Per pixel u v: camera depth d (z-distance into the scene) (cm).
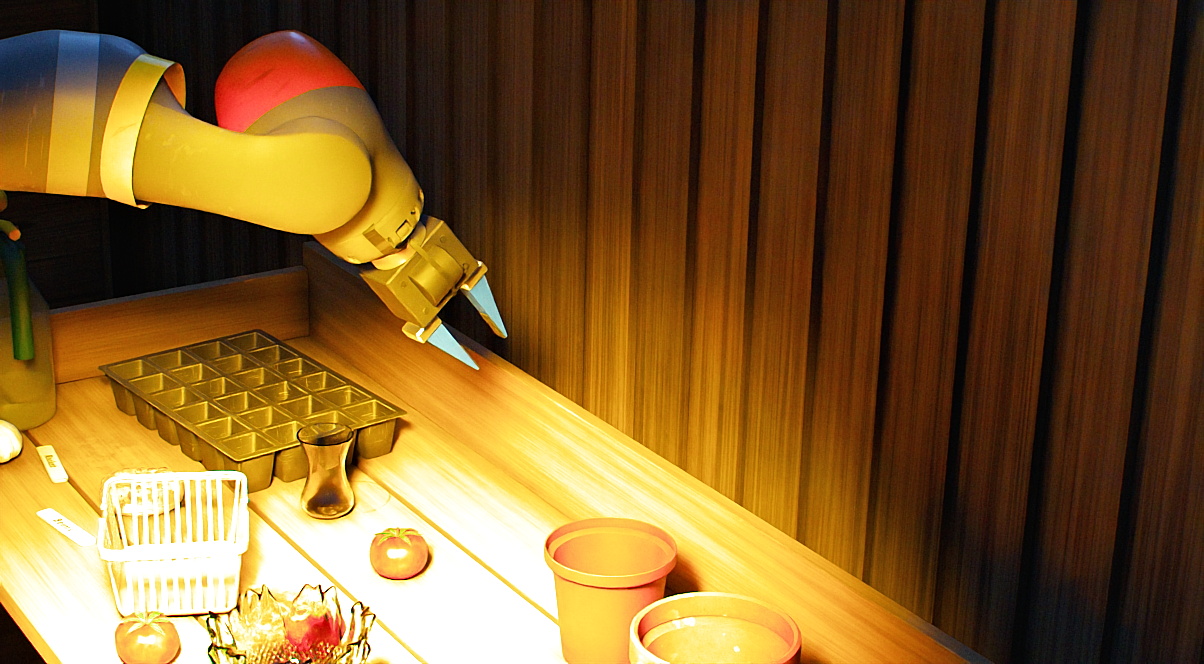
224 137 165.7
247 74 171.2
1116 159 157.1
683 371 212.4
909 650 170.6
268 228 297.9
